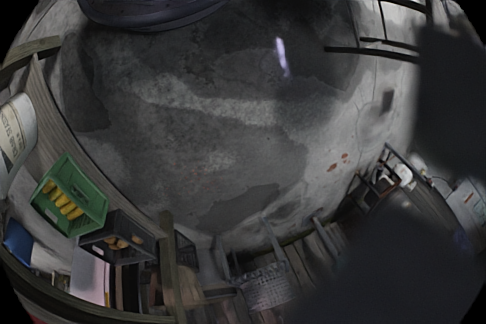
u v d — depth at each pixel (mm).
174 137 714
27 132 174
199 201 1030
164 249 788
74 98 404
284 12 483
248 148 885
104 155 626
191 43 489
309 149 1035
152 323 366
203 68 568
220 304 1578
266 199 1232
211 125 738
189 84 591
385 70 783
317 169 1201
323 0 450
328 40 600
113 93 488
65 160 341
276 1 443
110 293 590
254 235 1582
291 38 569
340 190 1587
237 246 1648
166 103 607
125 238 549
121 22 204
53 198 374
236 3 424
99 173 484
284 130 880
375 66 748
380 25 546
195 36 475
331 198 1626
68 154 360
